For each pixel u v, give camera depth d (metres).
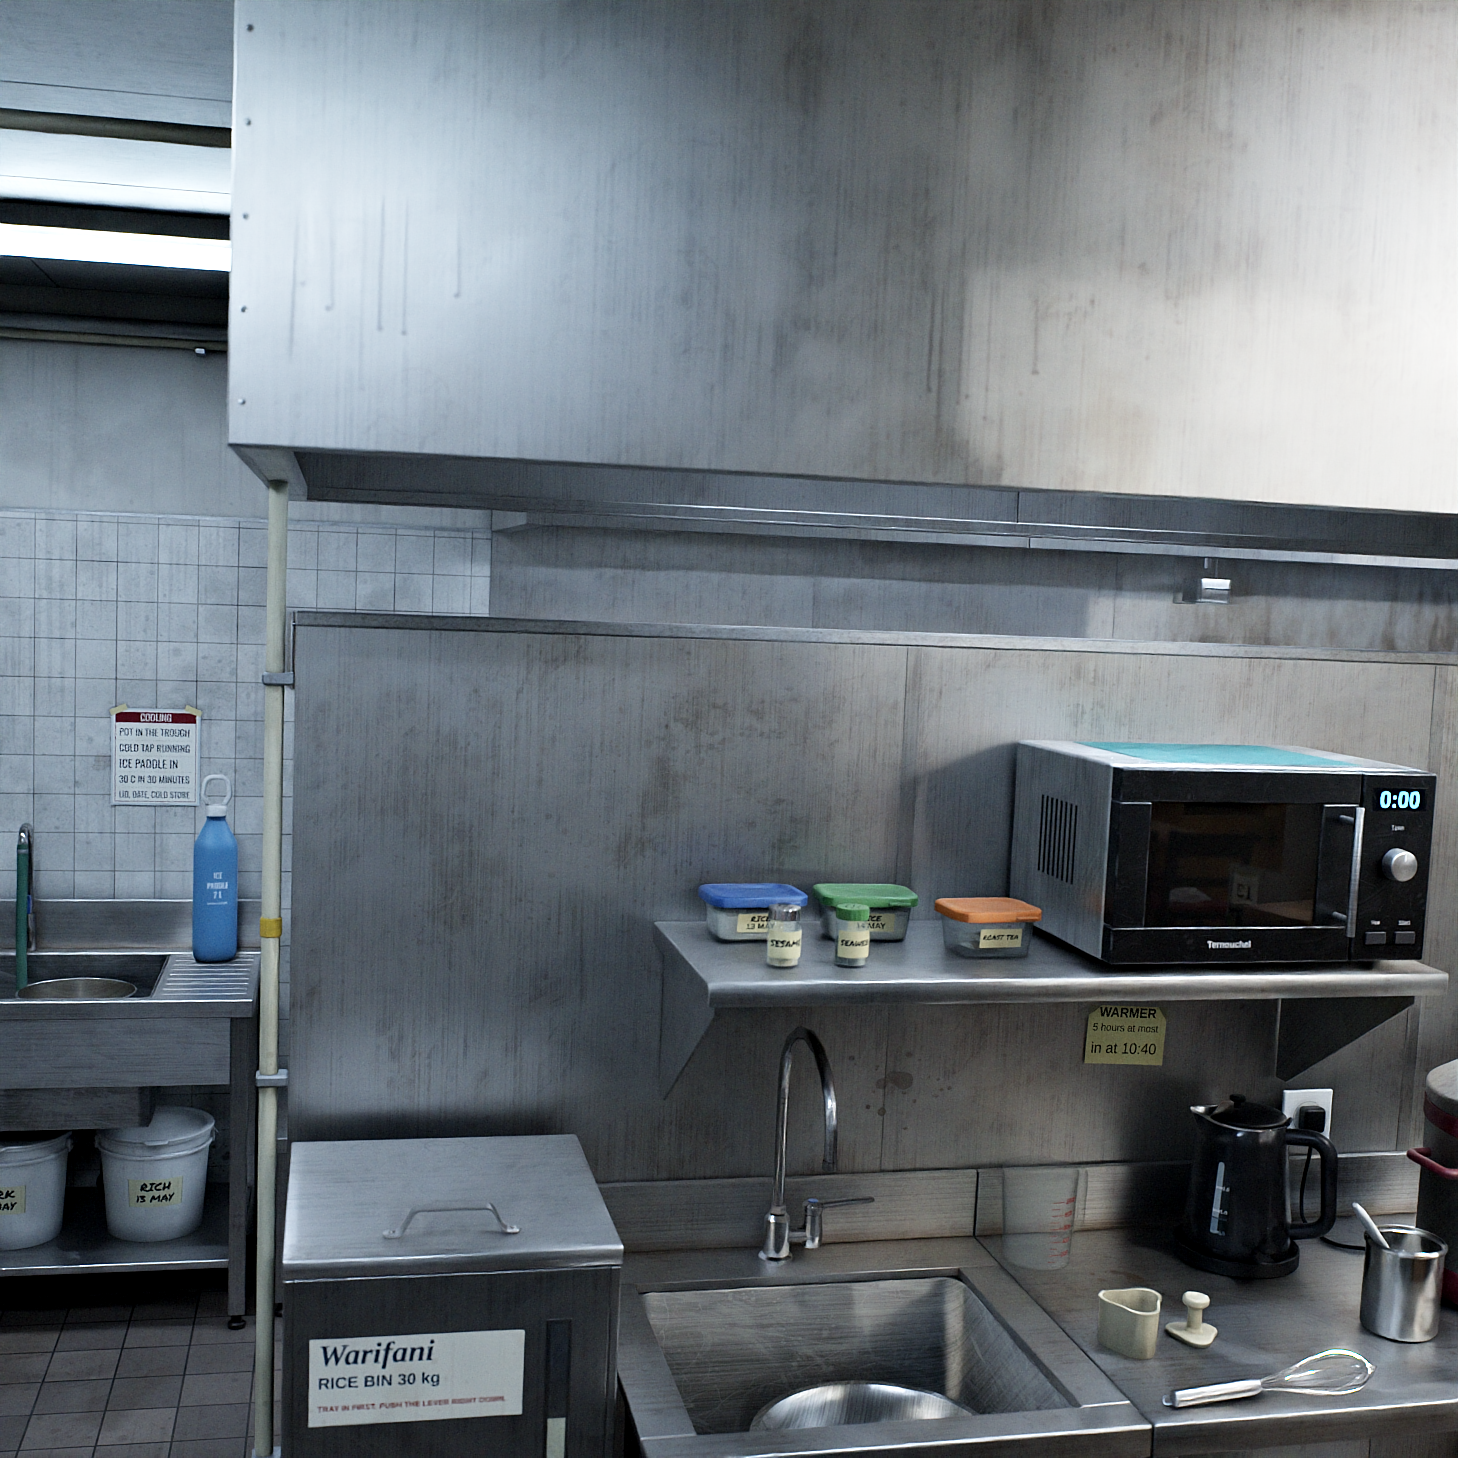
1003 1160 2.570
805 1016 2.478
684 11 1.634
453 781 2.333
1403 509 1.856
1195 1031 2.620
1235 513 3.302
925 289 1.713
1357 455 1.837
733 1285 2.360
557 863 2.376
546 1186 2.143
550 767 2.360
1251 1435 2.012
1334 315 1.815
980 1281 2.383
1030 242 1.733
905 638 2.453
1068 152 1.732
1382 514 3.373
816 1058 2.223
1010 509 3.201
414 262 1.602
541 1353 1.953
